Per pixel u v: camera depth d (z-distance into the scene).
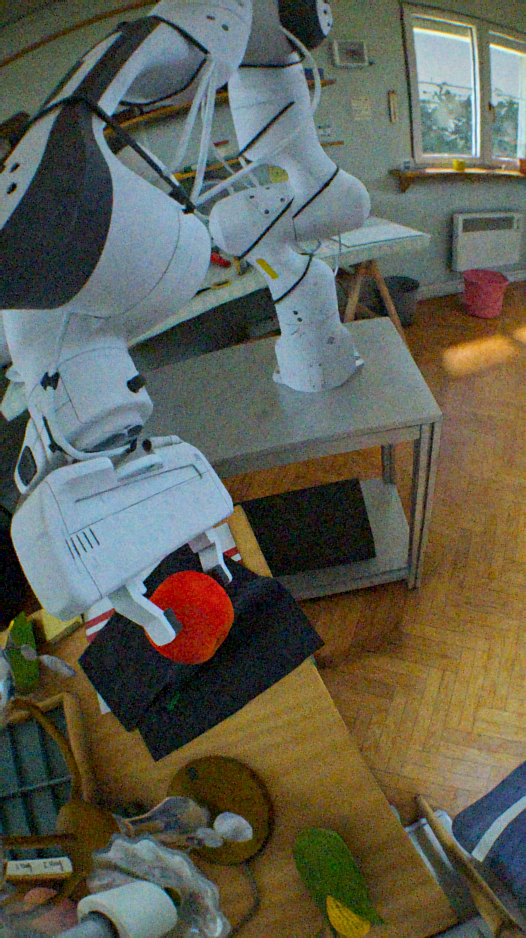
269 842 0.340
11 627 0.456
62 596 0.160
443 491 1.494
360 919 0.252
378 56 0.912
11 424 1.618
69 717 0.398
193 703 0.434
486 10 0.601
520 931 0.180
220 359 0.829
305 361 0.670
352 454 1.640
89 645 0.483
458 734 1.024
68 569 0.160
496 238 2.069
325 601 1.299
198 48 0.102
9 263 0.098
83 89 0.069
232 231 0.444
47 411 0.187
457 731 1.030
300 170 0.381
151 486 0.252
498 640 1.164
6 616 1.318
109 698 0.438
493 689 1.083
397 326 1.675
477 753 0.985
